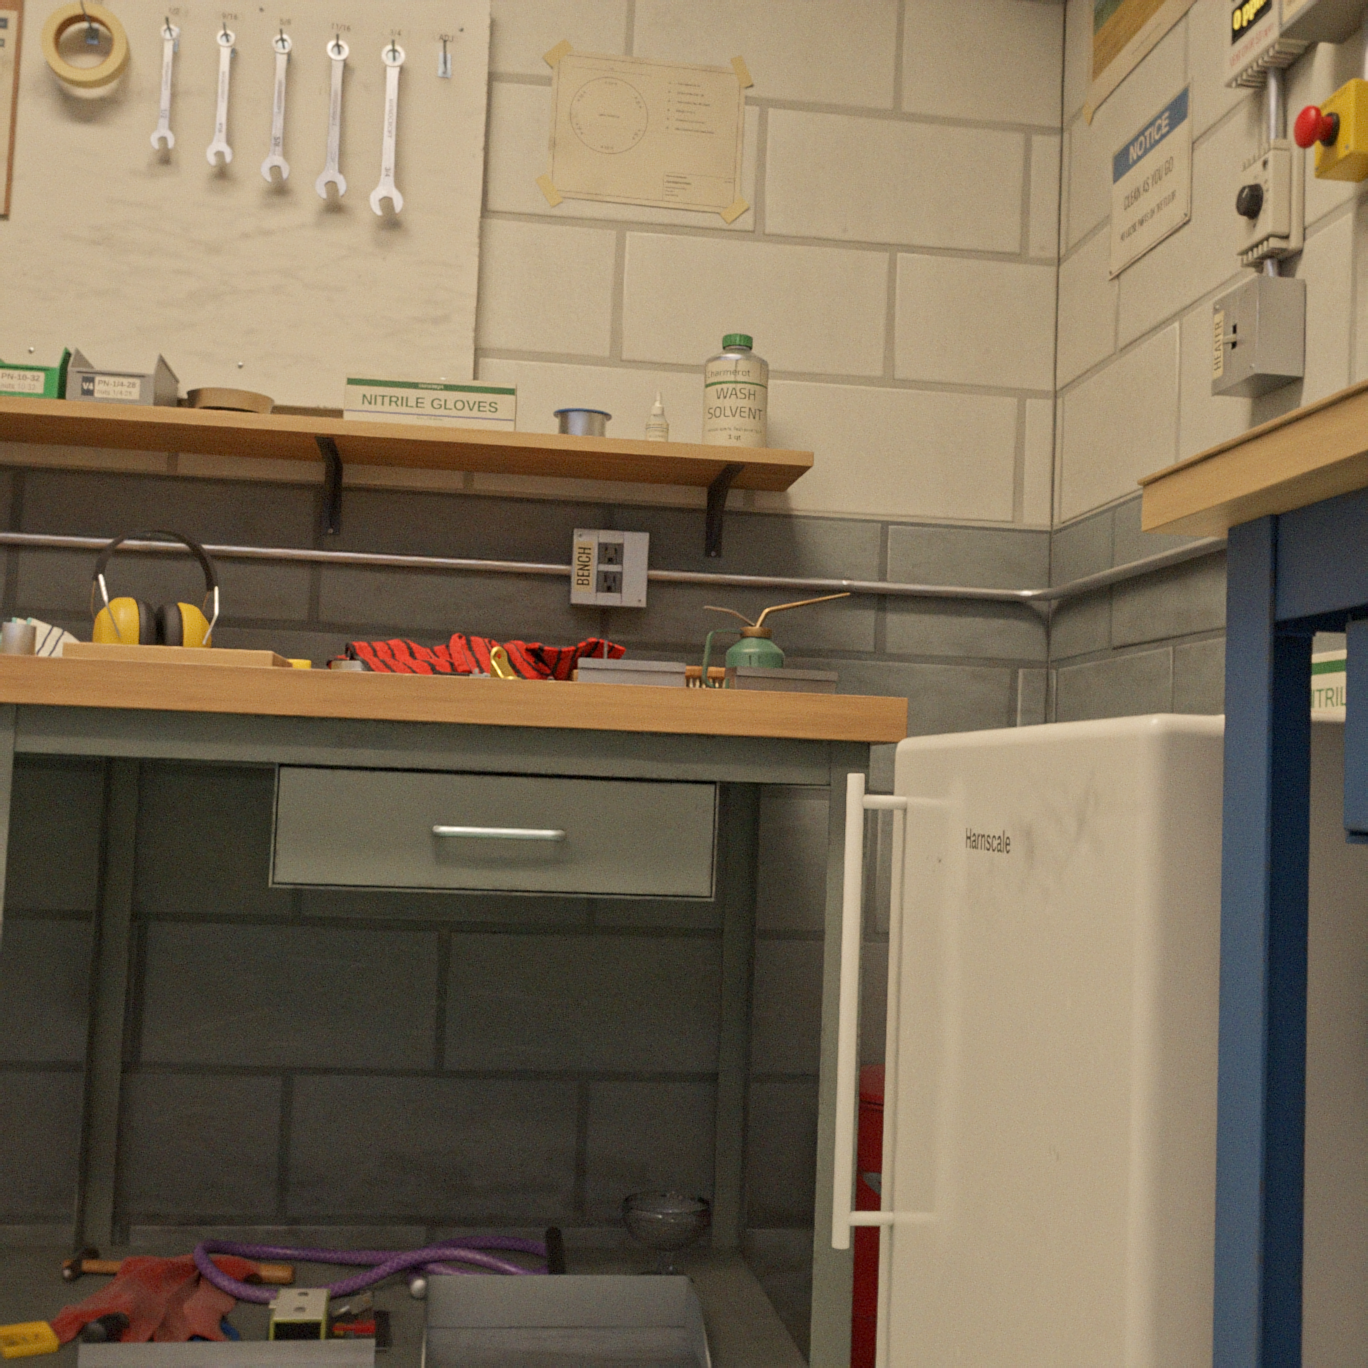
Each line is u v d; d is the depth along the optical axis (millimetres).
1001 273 2464
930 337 2442
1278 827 732
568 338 2370
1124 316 2213
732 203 2412
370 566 2311
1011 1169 964
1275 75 1783
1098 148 2340
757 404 2270
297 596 2295
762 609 2384
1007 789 1004
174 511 2280
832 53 2450
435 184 2326
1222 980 723
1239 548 727
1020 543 2443
